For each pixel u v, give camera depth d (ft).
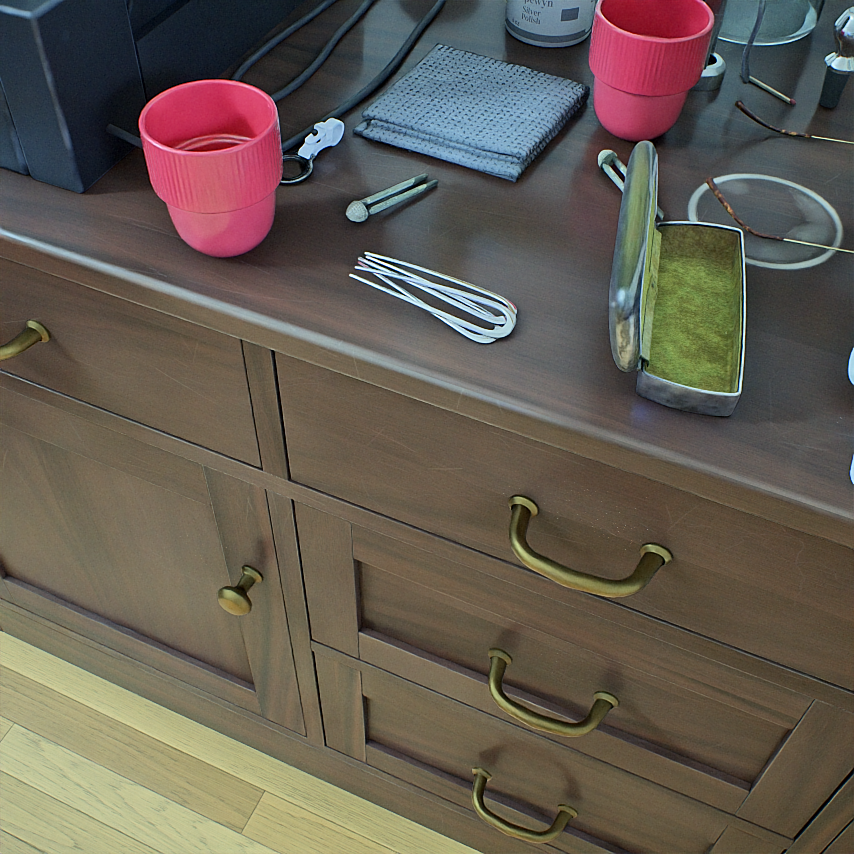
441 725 3.149
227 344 2.217
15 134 2.178
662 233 2.077
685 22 2.316
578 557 2.227
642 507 2.019
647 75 2.196
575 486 2.061
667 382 1.770
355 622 2.897
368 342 1.936
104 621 3.796
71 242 2.117
